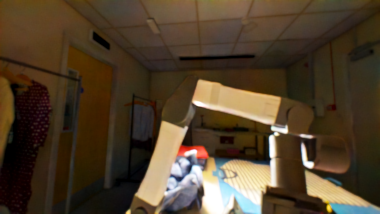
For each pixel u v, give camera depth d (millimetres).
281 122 290
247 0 1504
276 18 1765
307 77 2751
